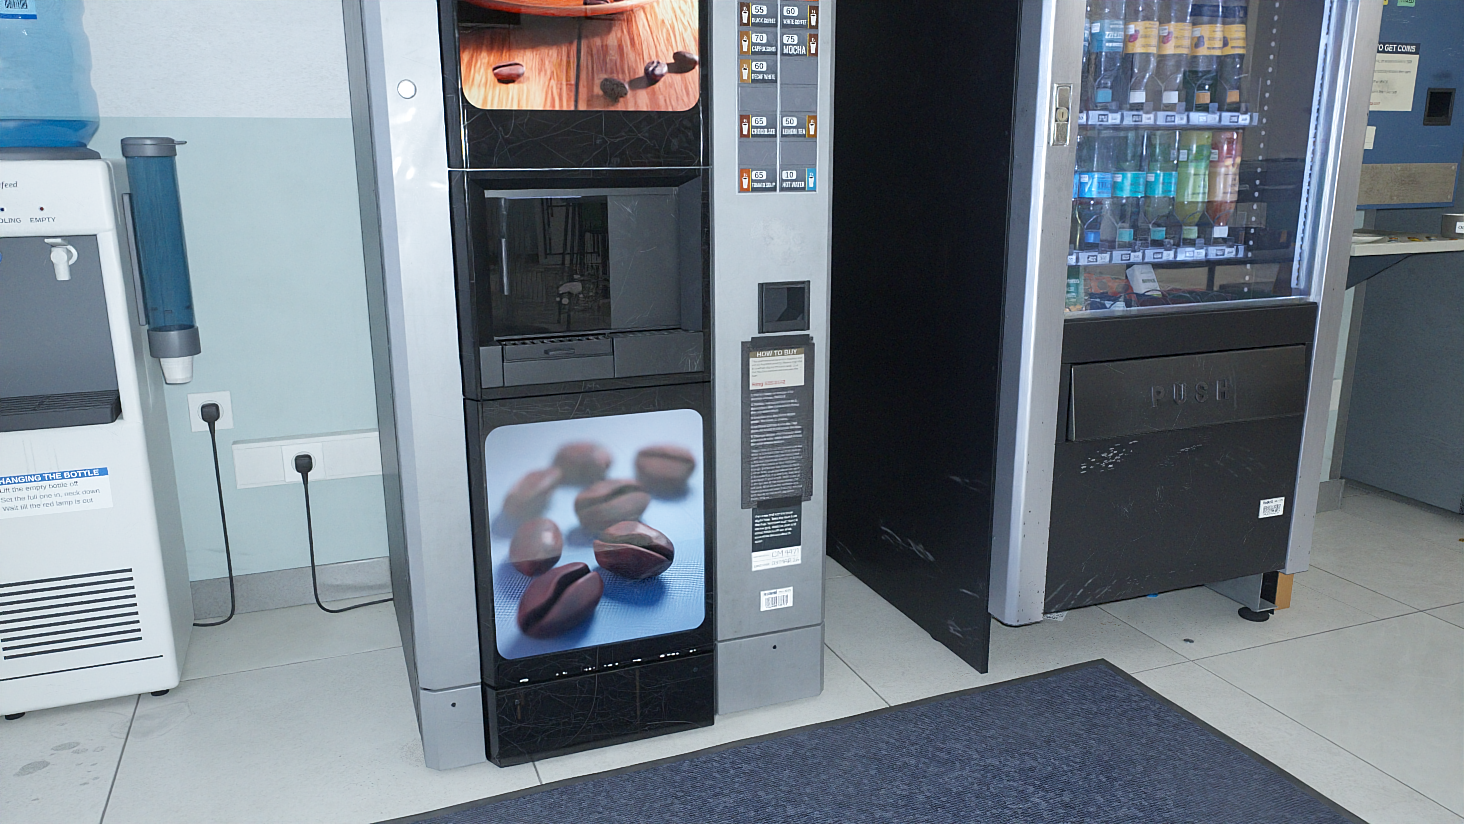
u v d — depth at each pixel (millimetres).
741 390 1834
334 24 2249
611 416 1740
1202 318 2031
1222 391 2071
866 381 2471
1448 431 2988
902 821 1668
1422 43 2497
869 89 2336
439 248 1607
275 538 2437
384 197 1576
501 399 1665
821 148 1792
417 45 1534
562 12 1574
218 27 2175
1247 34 2262
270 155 2261
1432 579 2609
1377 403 3183
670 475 1801
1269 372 2113
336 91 2279
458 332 1652
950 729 1931
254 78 2218
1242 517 2186
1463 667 2170
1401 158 2554
